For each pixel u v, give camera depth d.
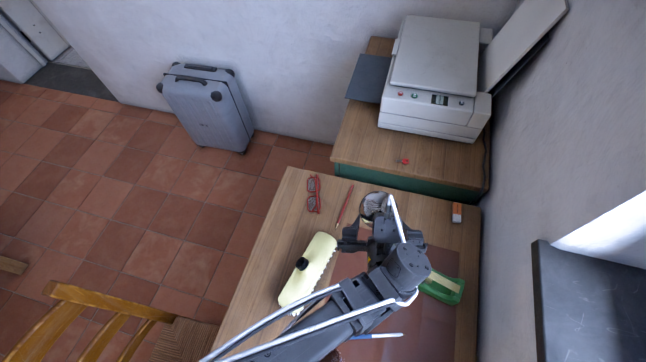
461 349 0.700
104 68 1.966
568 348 0.458
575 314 0.481
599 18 0.534
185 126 1.796
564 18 0.661
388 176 0.952
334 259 0.823
